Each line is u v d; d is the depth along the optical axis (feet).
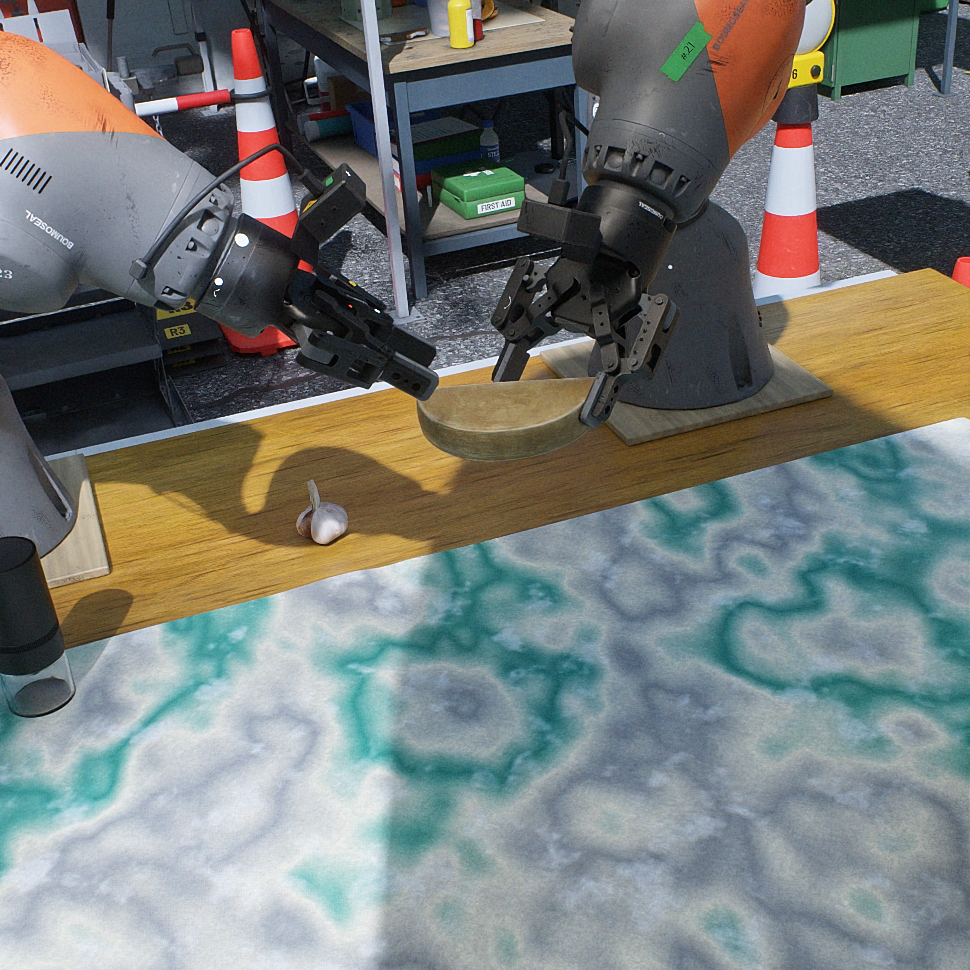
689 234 5.198
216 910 3.371
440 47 13.250
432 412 3.223
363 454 5.413
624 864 3.359
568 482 5.098
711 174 3.196
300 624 4.403
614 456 5.245
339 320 3.018
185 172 2.853
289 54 21.818
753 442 5.259
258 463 5.413
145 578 4.739
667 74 3.110
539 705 3.951
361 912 3.325
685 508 4.854
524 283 3.356
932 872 3.302
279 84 18.147
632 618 4.302
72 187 2.700
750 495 4.898
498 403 3.212
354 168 16.238
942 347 5.866
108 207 2.751
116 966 3.241
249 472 5.354
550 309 3.272
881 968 3.071
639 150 3.127
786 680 3.979
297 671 4.190
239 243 2.906
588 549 4.668
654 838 3.436
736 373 5.539
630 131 3.137
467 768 3.743
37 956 3.286
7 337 11.054
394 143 15.234
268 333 13.318
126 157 2.767
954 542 4.538
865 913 3.211
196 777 3.804
